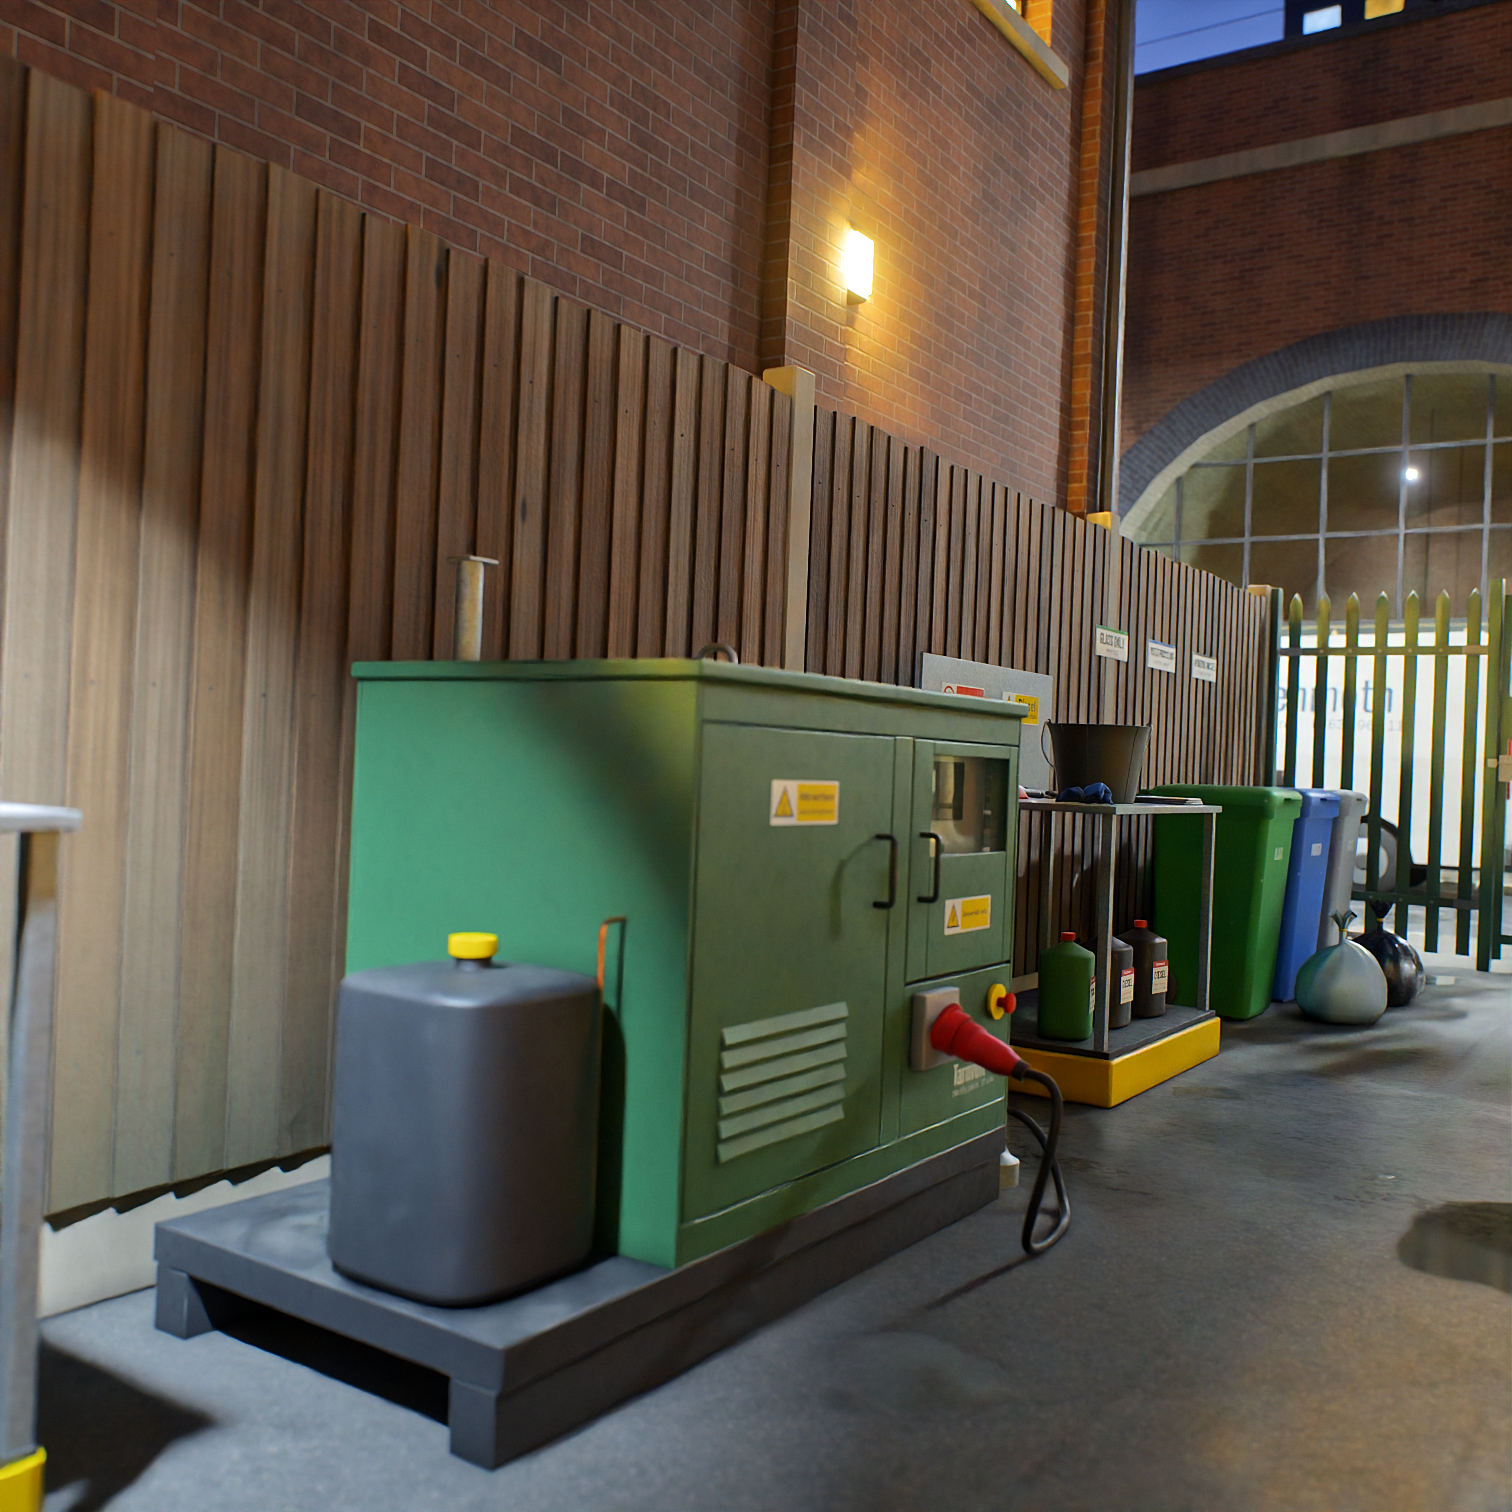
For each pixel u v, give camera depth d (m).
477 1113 1.892
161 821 2.345
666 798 2.110
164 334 2.321
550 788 2.239
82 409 2.212
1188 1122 3.780
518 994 1.943
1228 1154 3.471
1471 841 7.325
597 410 3.203
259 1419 1.912
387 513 2.721
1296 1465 1.899
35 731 2.166
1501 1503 1.819
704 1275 2.141
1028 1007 4.618
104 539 2.248
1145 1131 3.665
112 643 2.266
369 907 2.464
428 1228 1.894
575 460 3.153
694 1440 1.902
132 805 2.297
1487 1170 3.418
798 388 3.874
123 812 2.293
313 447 2.568
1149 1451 1.922
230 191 2.414
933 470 4.549
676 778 2.101
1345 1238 2.861
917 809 2.658
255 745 2.486
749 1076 2.217
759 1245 2.261
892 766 2.574
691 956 2.095
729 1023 2.175
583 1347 1.916
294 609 2.553
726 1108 2.166
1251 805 5.311
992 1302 2.440
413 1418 1.933
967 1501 1.771
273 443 2.500
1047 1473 1.850
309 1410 1.944
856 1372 2.136
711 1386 2.068
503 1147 1.917
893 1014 2.604
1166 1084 4.240
